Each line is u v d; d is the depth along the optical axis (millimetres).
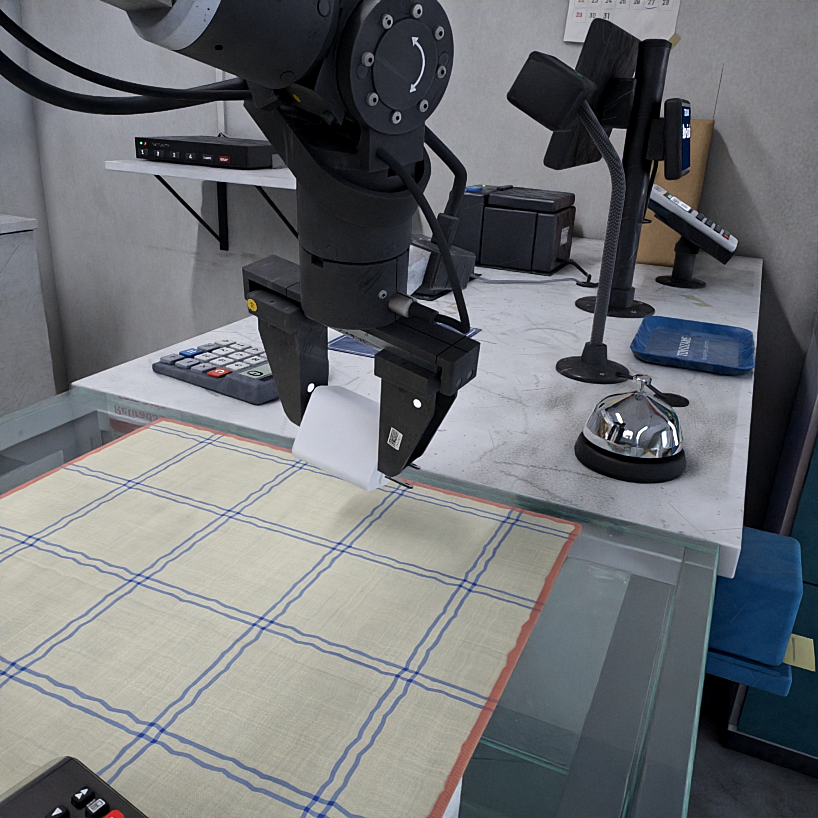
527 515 505
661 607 433
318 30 287
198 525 473
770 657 641
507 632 391
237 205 1974
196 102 334
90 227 2207
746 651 648
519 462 582
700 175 1300
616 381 763
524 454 596
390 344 391
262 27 273
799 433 1358
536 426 650
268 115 355
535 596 421
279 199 1917
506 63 1586
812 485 1262
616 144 1549
